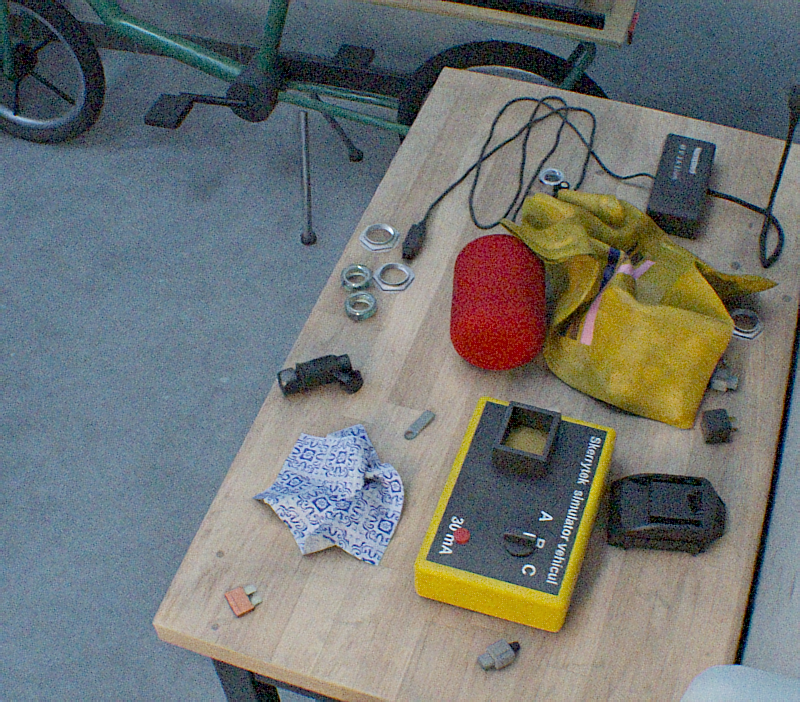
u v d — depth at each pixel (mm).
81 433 2308
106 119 2960
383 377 1325
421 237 1445
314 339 1364
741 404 1287
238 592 1145
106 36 3137
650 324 1264
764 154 1564
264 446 1268
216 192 2756
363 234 1468
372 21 2826
